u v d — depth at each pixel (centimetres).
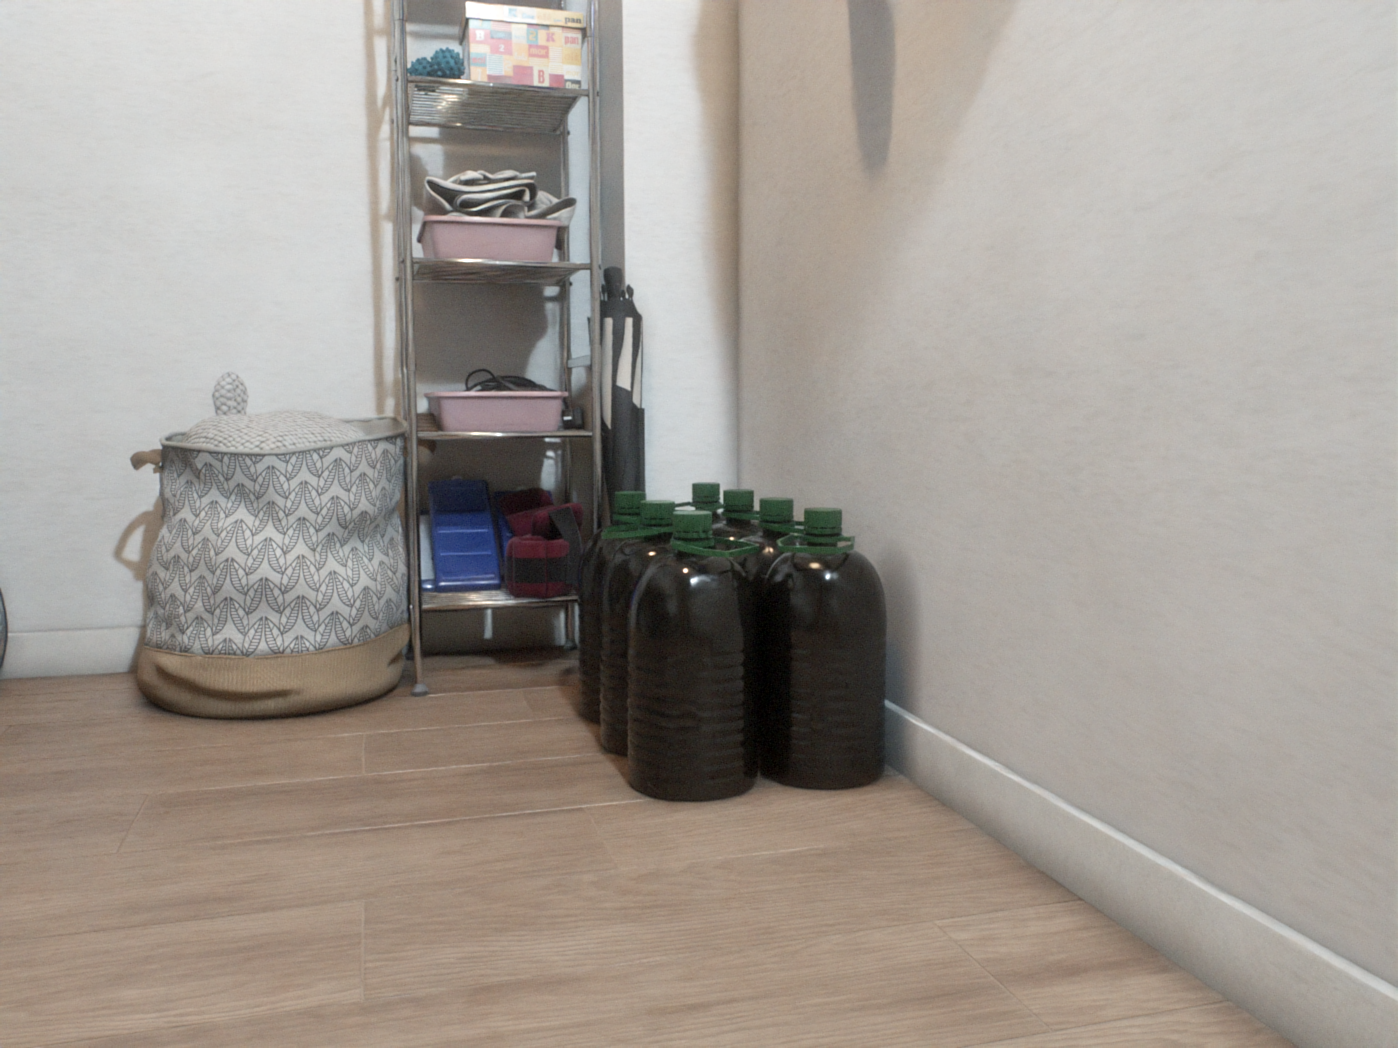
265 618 172.0
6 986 94.1
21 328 195.9
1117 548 105.0
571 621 222.6
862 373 157.4
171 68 198.3
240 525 171.8
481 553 203.6
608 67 210.0
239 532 171.3
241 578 170.1
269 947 100.8
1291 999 85.2
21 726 170.5
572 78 187.5
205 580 171.8
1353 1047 79.9
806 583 140.1
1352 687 80.3
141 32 196.4
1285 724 86.3
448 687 193.3
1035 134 115.5
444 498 212.0
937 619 138.8
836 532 144.3
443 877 115.6
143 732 167.2
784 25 181.5
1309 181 82.5
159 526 205.1
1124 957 98.6
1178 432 96.6
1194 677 95.7
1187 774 96.9
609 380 195.0
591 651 170.5
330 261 208.6
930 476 139.4
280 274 206.5
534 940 102.0
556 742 161.7
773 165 188.3
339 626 176.8
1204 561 94.1
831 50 164.0
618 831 128.0
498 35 183.6
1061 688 114.3
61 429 199.2
